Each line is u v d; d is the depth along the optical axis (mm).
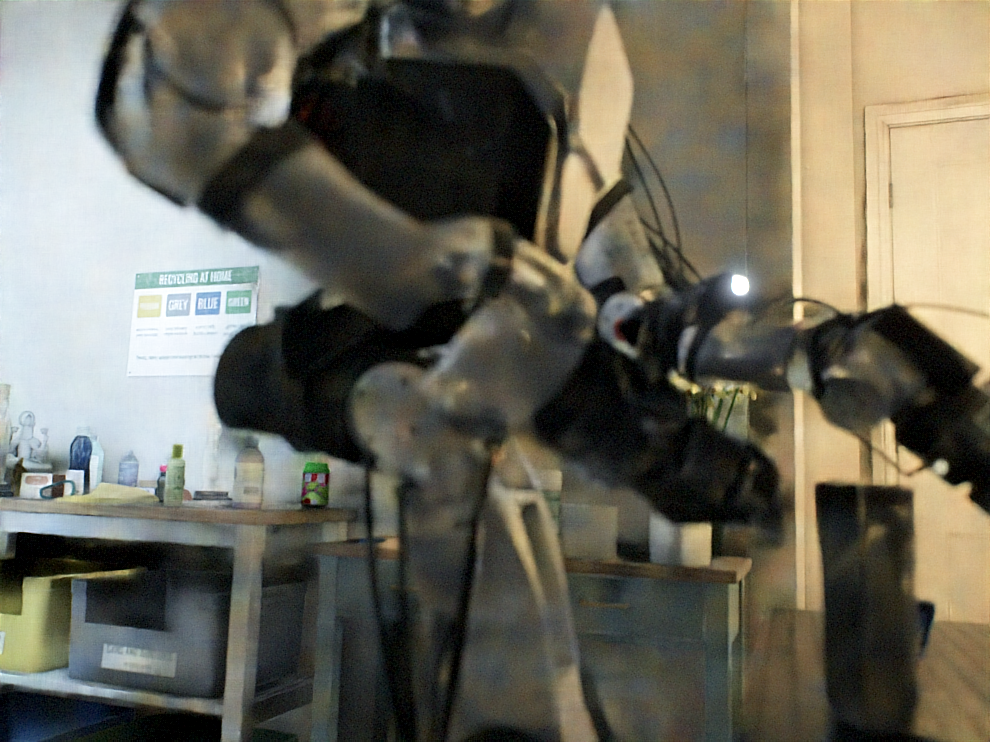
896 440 814
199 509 1839
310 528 2216
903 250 2566
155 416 2434
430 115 758
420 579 762
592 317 577
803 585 2296
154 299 2485
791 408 1854
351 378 808
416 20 791
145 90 474
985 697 745
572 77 736
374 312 557
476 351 582
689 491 613
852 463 2416
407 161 767
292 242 515
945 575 2417
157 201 2536
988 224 2500
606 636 1598
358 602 1773
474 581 693
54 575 2417
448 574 753
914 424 788
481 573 744
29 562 2448
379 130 774
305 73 824
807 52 2611
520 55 722
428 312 792
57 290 2625
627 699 1890
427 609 768
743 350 906
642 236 1035
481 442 796
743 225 1941
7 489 2129
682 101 2028
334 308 819
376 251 529
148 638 1885
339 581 1795
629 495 1948
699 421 616
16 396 2624
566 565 1621
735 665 1763
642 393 571
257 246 523
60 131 2709
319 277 539
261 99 481
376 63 772
